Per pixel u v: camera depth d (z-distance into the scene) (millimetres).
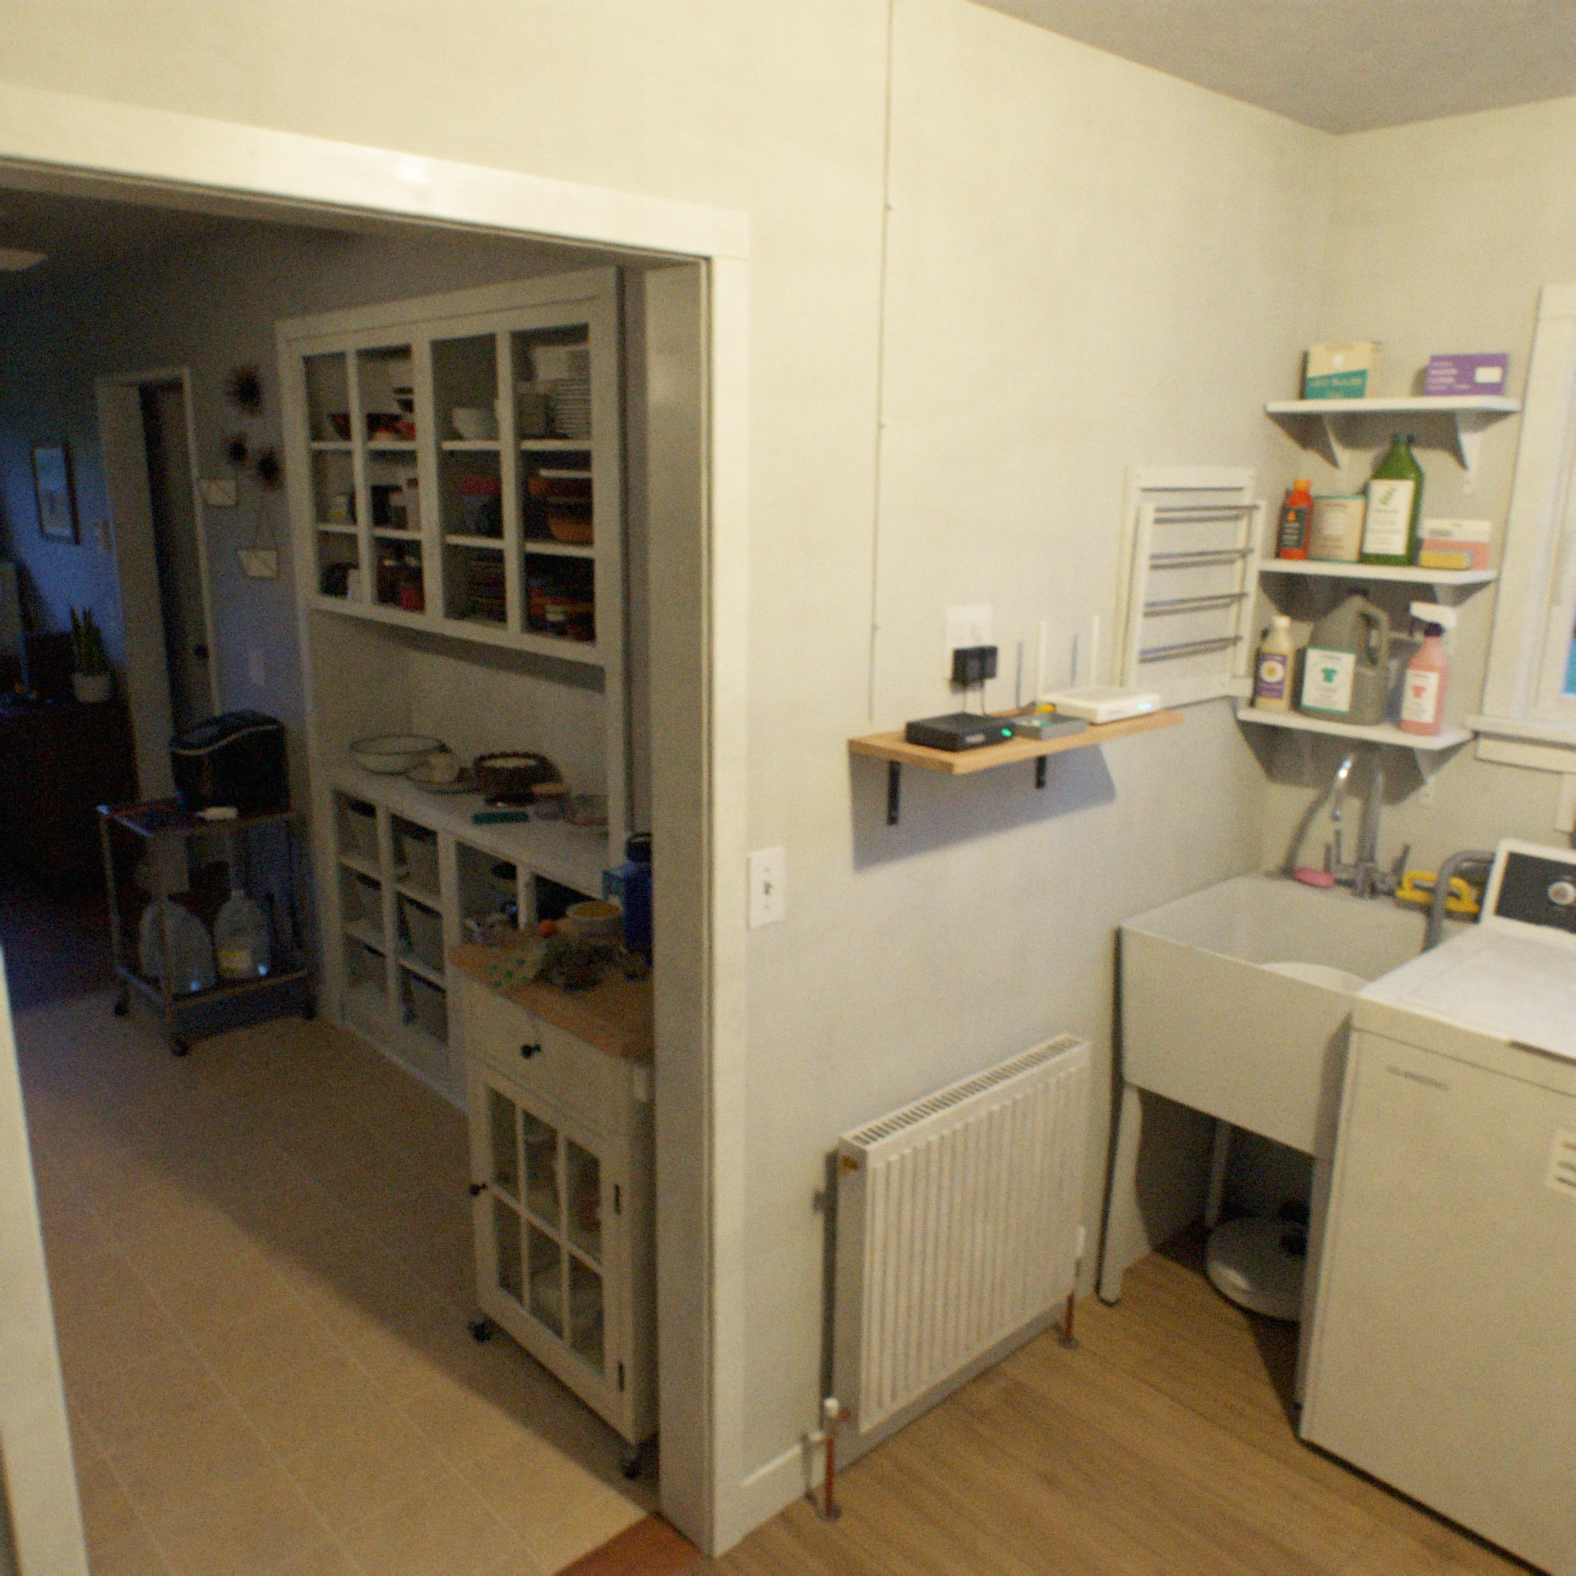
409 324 3256
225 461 4258
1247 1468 2437
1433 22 2027
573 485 3116
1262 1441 2505
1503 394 2535
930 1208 2295
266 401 3954
